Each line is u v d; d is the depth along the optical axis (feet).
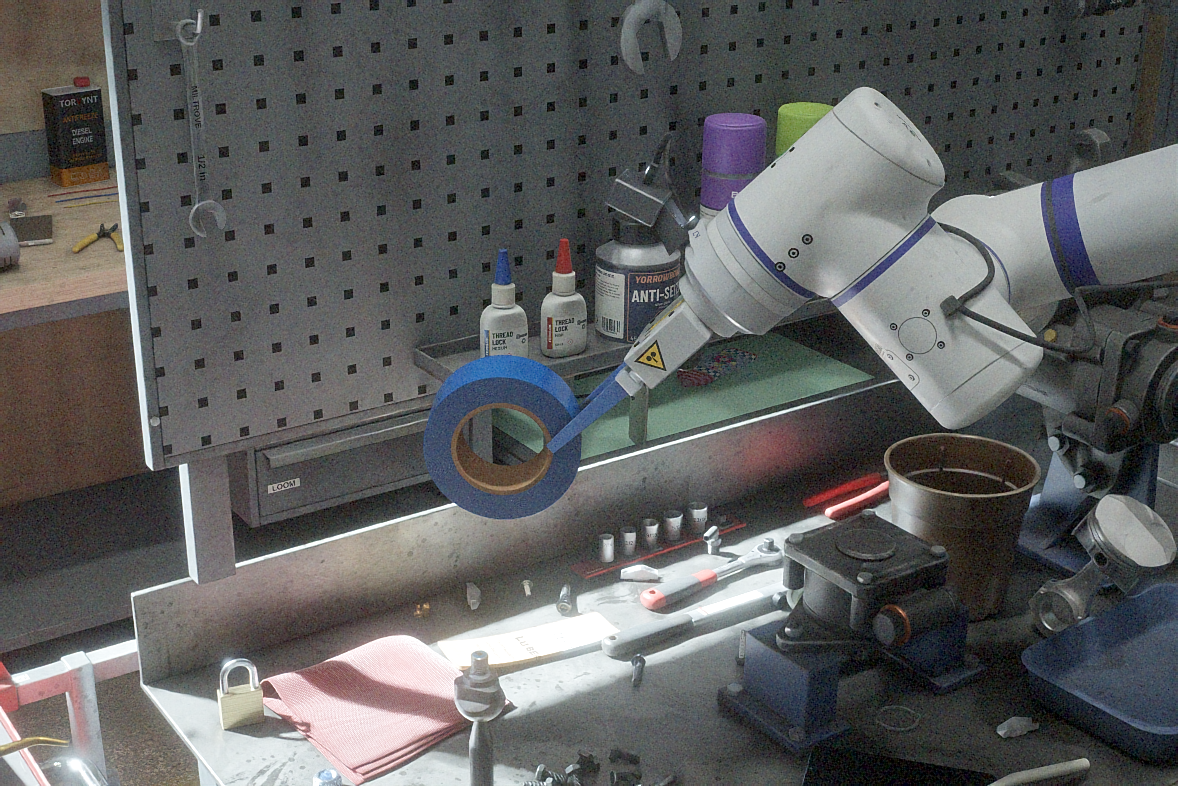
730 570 5.863
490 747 3.590
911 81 6.090
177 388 4.766
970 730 4.986
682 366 4.257
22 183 10.842
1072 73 6.608
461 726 4.963
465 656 5.298
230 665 4.891
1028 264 4.261
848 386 13.834
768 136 5.769
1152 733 4.740
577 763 4.738
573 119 5.263
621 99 5.347
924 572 4.907
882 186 3.897
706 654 5.388
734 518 6.285
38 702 10.335
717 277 4.082
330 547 5.415
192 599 5.173
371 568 5.541
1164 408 5.301
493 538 5.809
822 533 5.093
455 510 5.668
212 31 4.470
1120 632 5.431
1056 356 5.475
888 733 4.969
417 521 5.588
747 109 5.672
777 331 15.081
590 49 5.211
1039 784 4.728
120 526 11.277
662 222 4.172
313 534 11.201
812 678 4.831
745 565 5.907
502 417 13.127
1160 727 4.744
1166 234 4.096
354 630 5.507
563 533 5.993
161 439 4.792
